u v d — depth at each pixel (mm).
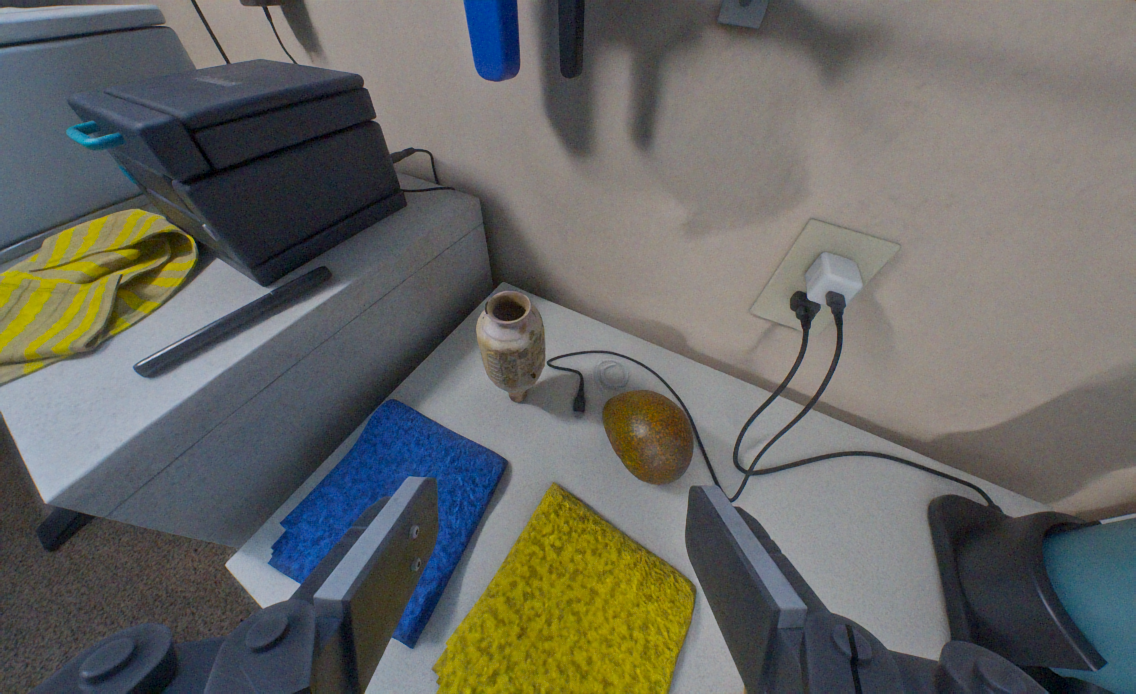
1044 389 245
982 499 284
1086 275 191
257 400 238
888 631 217
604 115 280
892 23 170
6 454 779
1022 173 180
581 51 223
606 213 344
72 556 652
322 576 56
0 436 809
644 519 267
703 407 344
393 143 426
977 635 200
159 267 271
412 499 74
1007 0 144
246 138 220
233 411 224
